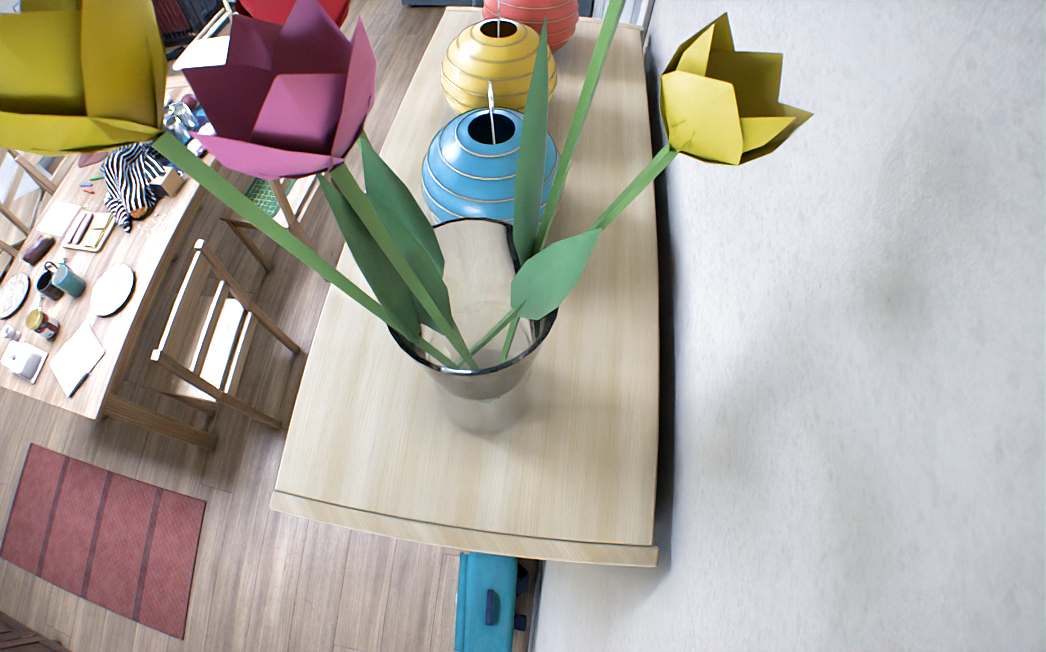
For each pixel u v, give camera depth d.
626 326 0.440
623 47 0.646
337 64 0.098
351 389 0.401
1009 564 0.083
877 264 0.166
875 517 0.144
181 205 1.359
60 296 1.180
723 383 0.321
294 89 0.072
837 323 0.192
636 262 0.471
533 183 0.198
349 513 0.355
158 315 1.975
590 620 0.621
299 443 0.377
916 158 0.141
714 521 0.294
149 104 0.068
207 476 1.669
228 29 3.134
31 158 1.389
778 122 0.103
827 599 0.159
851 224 0.186
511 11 0.521
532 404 0.404
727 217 0.344
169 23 3.021
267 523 1.613
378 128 2.546
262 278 2.088
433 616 1.513
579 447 0.389
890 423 0.147
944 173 0.126
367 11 3.176
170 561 1.489
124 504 1.564
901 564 0.124
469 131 0.448
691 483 0.351
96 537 1.482
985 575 0.089
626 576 0.484
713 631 0.254
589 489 0.374
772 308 0.260
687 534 0.337
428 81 0.588
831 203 0.203
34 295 1.183
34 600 1.313
